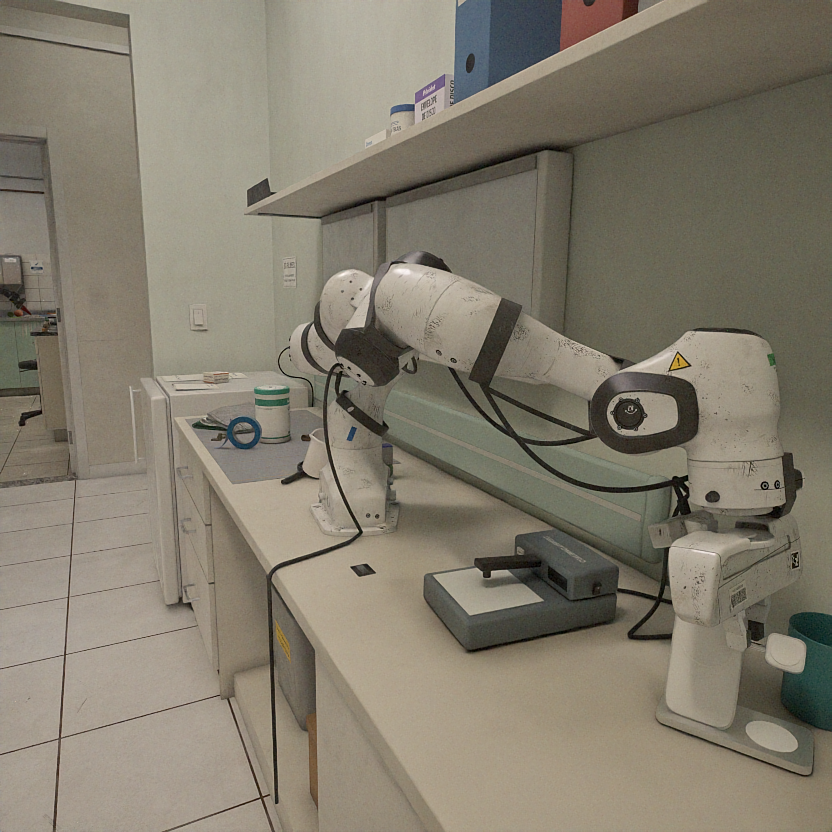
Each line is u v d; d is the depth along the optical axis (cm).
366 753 72.4
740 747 61.8
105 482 399.3
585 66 70.7
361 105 189.4
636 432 63.3
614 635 83.2
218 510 178.5
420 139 105.7
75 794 153.7
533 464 121.9
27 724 178.0
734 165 83.4
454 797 56.2
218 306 285.2
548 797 56.4
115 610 241.3
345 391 129.2
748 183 81.9
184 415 227.7
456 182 131.6
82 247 381.7
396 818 65.6
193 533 204.1
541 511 126.3
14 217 720.6
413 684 72.3
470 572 90.8
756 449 59.2
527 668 75.7
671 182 92.5
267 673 189.7
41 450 475.2
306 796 143.9
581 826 53.3
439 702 69.2
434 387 162.2
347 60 196.2
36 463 440.2
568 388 79.7
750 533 63.0
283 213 211.3
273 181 281.2
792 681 67.6
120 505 357.5
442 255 140.2
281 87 259.6
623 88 78.1
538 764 60.3
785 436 80.1
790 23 58.9
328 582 97.3
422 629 84.1
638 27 61.5
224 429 198.8
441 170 132.6
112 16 251.6
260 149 281.3
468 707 68.4
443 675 74.1
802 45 64.0
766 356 59.6
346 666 75.6
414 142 107.9
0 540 306.3
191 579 219.7
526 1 89.1
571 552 88.8
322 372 120.5
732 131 83.3
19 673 201.4
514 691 71.3
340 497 117.7
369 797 72.6
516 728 65.2
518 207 114.5
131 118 381.3
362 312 88.2
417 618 86.9
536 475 121.2
